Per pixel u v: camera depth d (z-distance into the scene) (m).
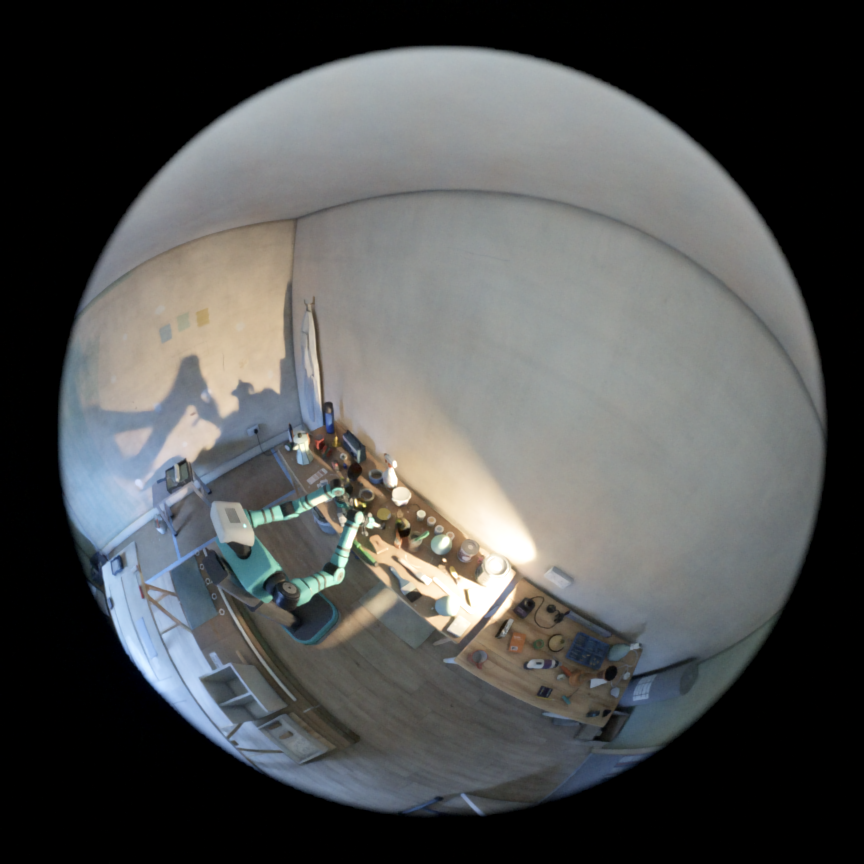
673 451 0.617
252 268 1.448
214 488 2.000
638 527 0.789
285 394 2.503
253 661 0.826
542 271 0.699
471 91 0.082
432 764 0.551
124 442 0.894
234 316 1.575
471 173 0.472
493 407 1.067
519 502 1.176
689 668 0.444
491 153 0.305
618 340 0.638
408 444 1.565
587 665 0.842
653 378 0.600
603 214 0.448
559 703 0.671
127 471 0.962
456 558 1.393
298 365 2.341
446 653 1.453
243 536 0.613
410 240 0.952
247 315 1.681
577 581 1.105
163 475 1.442
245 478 2.237
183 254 0.791
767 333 0.197
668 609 0.718
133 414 0.956
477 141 0.256
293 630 1.140
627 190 0.231
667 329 0.506
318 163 0.352
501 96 0.084
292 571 1.702
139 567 0.549
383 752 0.610
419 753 0.650
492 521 1.354
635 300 0.543
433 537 1.478
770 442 0.276
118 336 0.539
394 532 1.455
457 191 0.703
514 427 1.038
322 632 1.223
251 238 1.247
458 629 1.046
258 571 0.687
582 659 0.894
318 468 1.690
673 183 0.102
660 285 0.460
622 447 0.756
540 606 1.199
